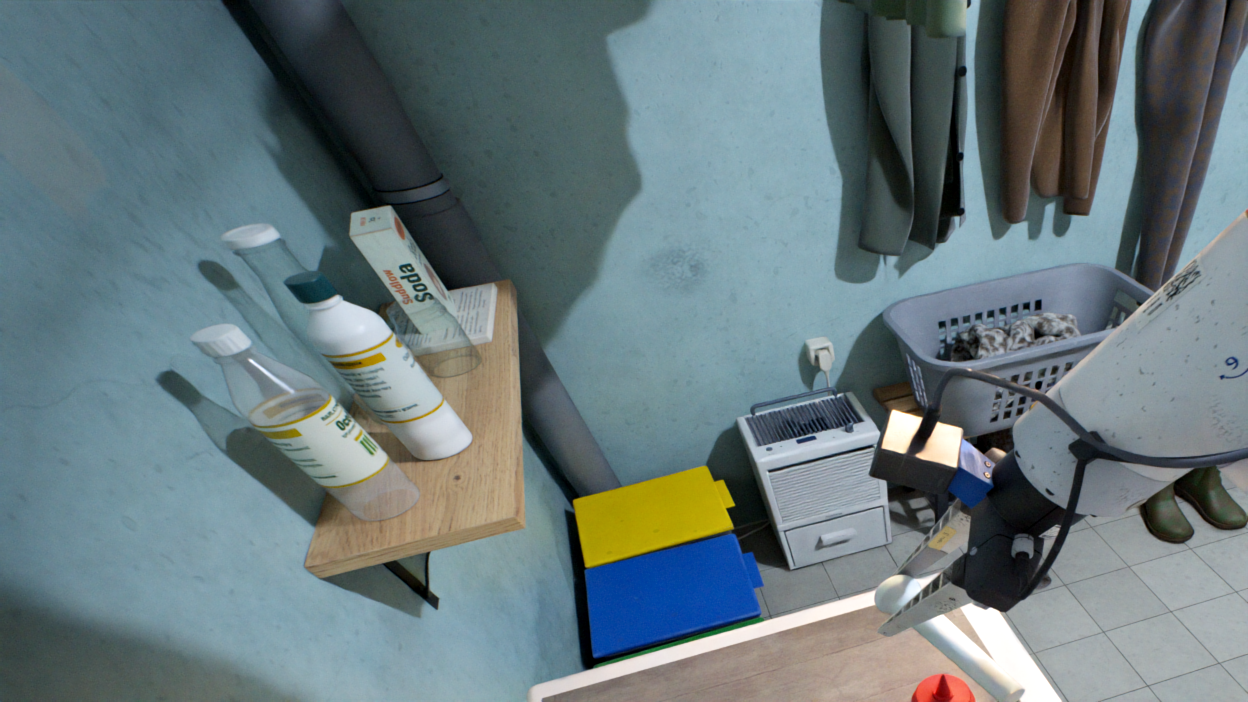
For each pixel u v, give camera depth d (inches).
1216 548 76.59
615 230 54.11
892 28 45.03
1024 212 61.27
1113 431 11.47
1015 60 50.39
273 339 29.39
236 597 21.87
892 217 56.98
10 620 15.21
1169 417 10.91
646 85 47.39
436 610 34.39
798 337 66.72
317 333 24.61
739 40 46.99
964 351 69.21
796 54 48.61
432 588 34.86
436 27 41.96
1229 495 79.20
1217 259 9.83
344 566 26.12
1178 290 10.34
